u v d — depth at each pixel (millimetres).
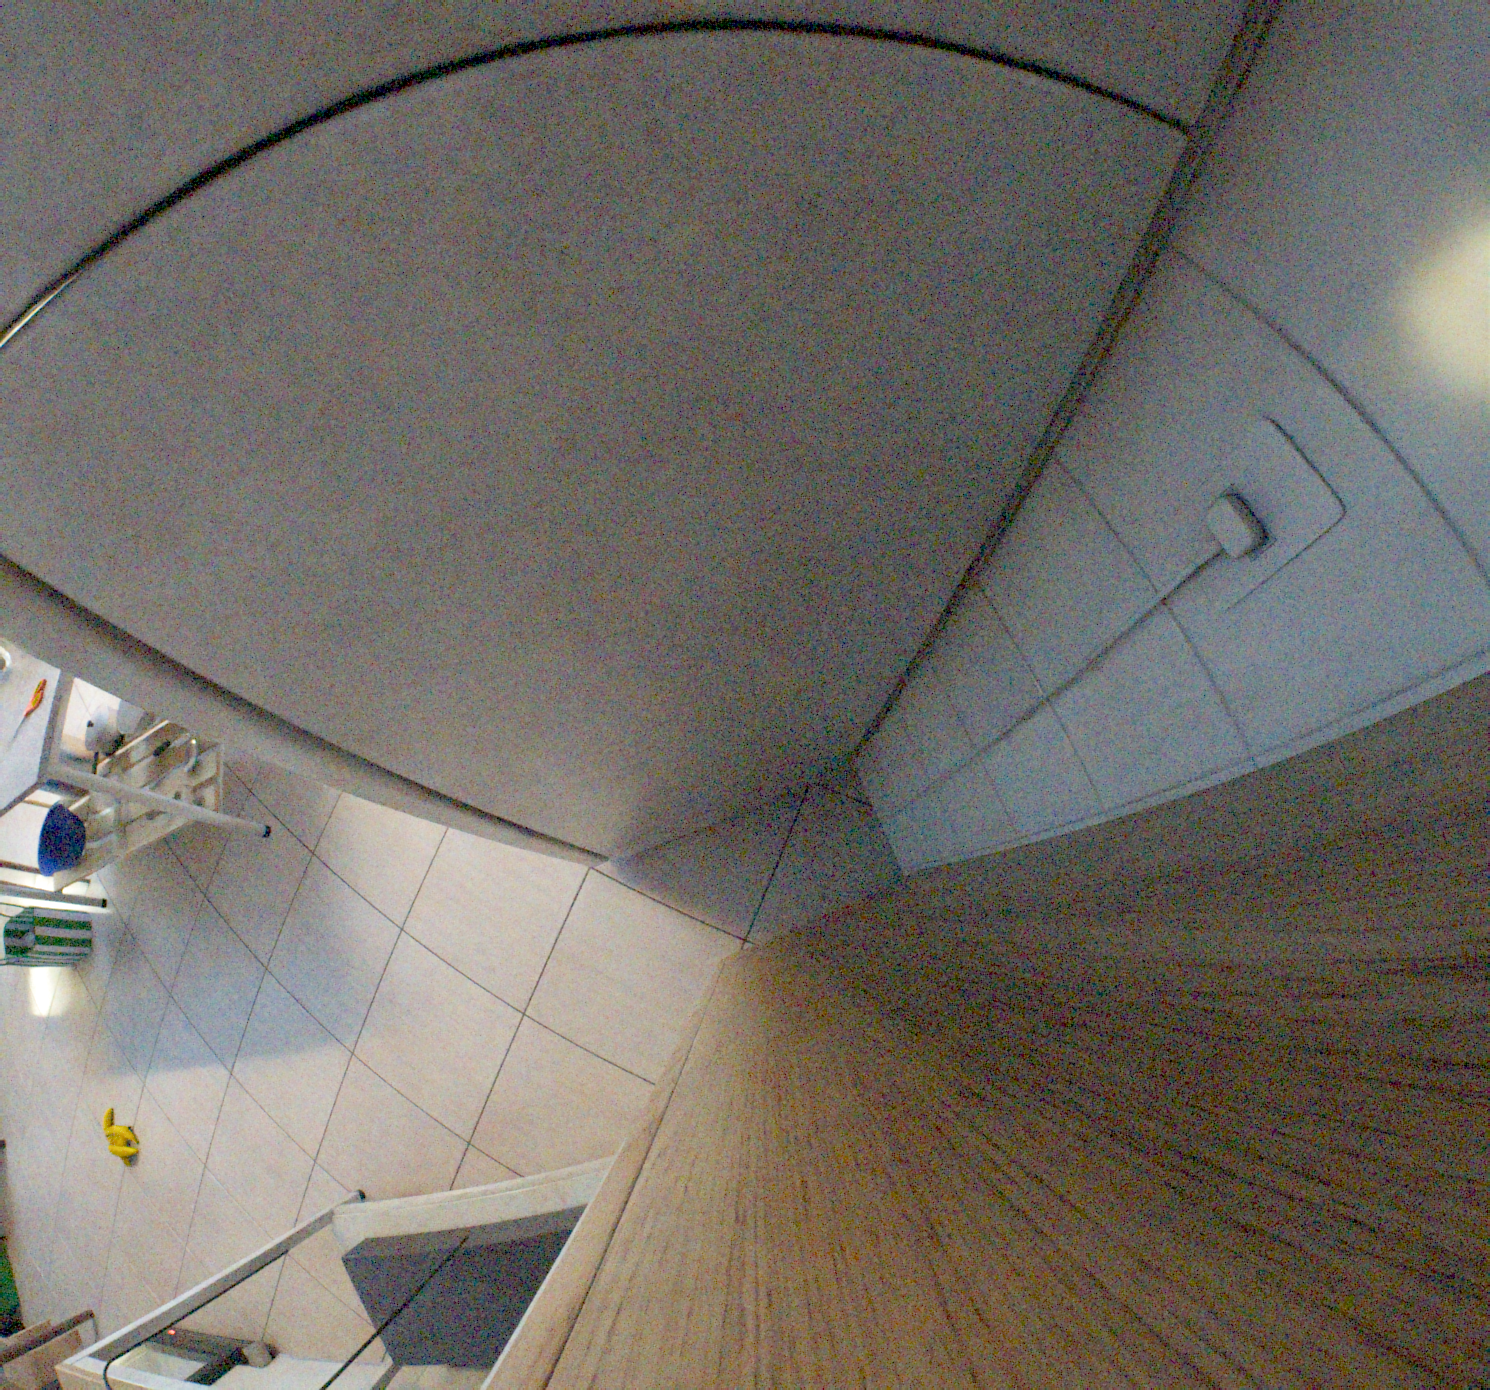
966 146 123
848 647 543
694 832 1232
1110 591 370
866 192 137
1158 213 180
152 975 945
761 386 213
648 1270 91
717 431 228
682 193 122
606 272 139
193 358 87
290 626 203
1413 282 81
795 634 464
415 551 210
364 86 58
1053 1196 71
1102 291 203
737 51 83
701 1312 71
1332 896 98
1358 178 76
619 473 228
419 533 202
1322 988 72
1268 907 122
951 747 759
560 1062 1007
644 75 84
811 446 260
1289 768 222
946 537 408
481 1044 1009
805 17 77
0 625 89
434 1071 969
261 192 65
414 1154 870
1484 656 105
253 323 92
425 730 348
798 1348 55
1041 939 248
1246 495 217
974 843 778
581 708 425
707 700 520
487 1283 591
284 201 70
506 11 56
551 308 143
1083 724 457
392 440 157
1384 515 141
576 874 1186
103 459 87
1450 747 97
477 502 205
